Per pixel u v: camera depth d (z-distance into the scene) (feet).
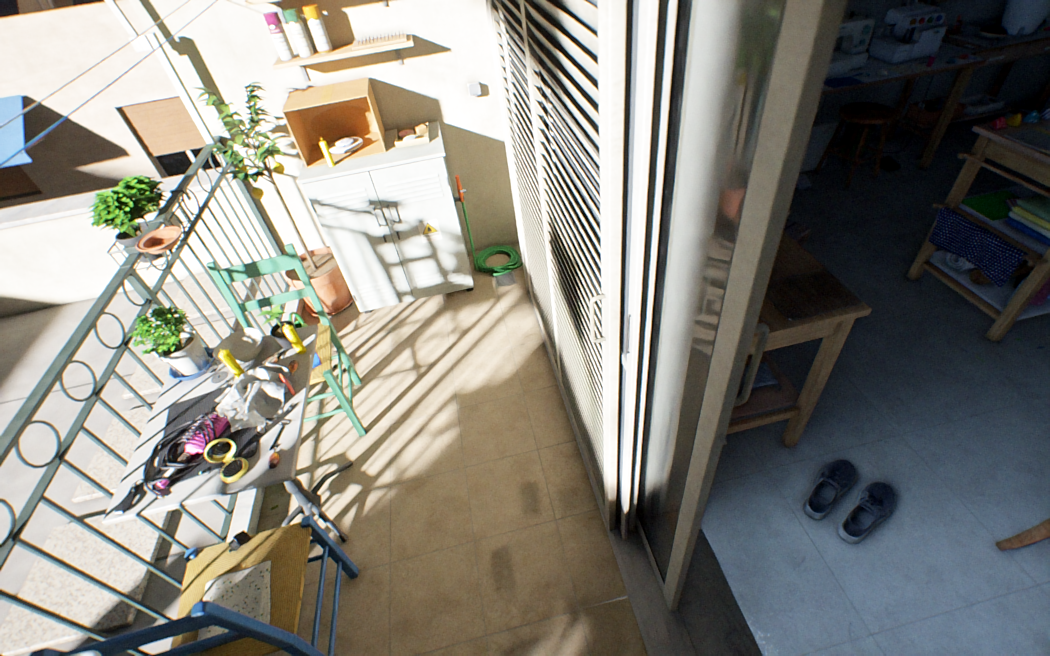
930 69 9.821
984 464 6.347
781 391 6.447
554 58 4.229
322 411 8.182
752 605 5.472
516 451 7.229
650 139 2.795
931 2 10.941
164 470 4.775
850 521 5.710
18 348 10.332
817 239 10.123
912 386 7.316
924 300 8.558
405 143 8.298
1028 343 7.659
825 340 5.521
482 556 6.177
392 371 8.680
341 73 8.278
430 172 8.164
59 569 6.554
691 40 2.586
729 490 6.457
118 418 5.019
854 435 6.838
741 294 2.417
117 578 6.379
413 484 7.015
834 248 9.853
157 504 4.524
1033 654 4.902
